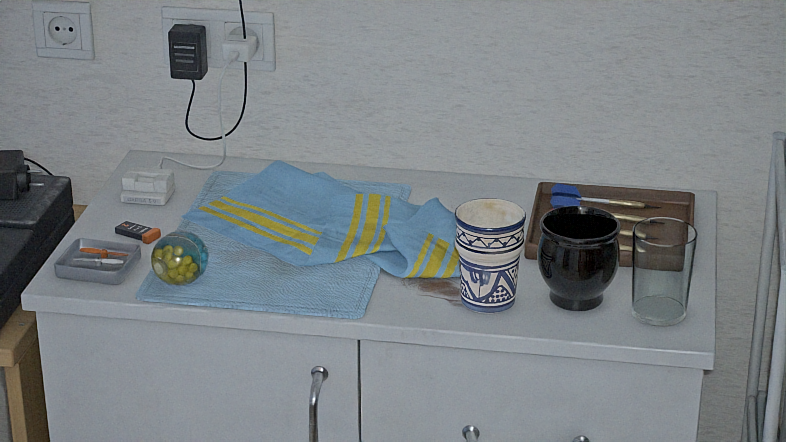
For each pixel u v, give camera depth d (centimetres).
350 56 225.1
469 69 222.9
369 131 229.4
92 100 234.7
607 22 216.8
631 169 225.2
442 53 222.6
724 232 226.8
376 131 229.2
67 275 202.4
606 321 193.4
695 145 222.1
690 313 194.9
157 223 215.9
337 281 201.3
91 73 232.9
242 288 199.9
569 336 190.5
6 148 240.5
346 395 199.2
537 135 225.4
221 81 217.3
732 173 222.9
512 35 219.8
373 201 217.7
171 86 231.6
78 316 200.9
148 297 198.1
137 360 202.2
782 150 212.8
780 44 214.1
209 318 196.4
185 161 232.7
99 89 233.7
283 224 213.5
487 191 223.9
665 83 219.0
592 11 216.5
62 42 231.3
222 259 206.4
